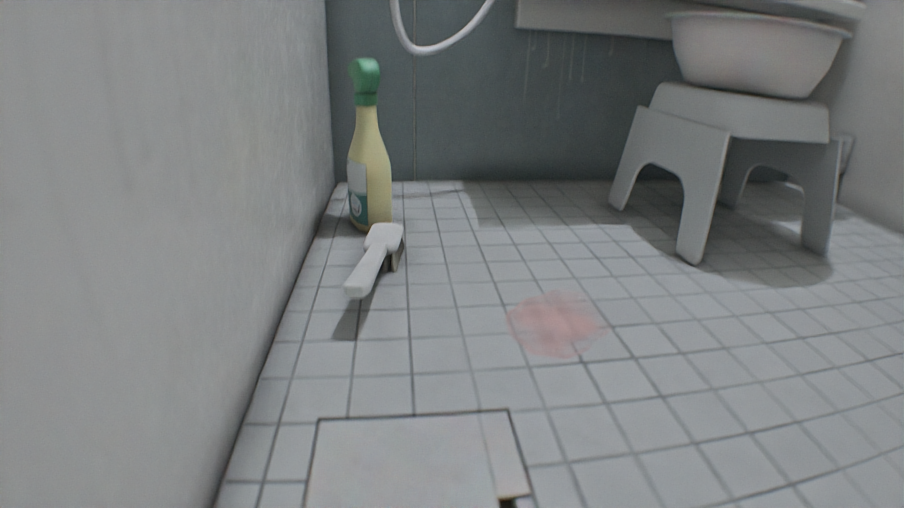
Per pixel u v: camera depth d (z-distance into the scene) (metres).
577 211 0.735
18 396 0.113
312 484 0.264
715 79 0.543
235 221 0.322
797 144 0.609
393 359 0.381
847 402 0.319
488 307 0.461
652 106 0.661
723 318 0.443
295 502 0.251
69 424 0.136
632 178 0.706
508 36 0.785
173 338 0.222
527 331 0.423
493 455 0.290
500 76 0.812
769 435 0.295
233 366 0.306
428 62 0.789
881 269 0.550
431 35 0.771
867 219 0.752
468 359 0.383
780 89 0.505
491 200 0.776
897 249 0.619
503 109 0.838
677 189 0.875
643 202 0.790
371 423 0.314
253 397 0.345
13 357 0.113
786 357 0.379
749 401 0.330
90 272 0.156
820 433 0.292
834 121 0.825
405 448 0.294
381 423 0.314
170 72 0.220
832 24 0.797
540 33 0.788
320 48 0.689
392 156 0.851
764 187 0.921
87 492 0.139
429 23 0.762
